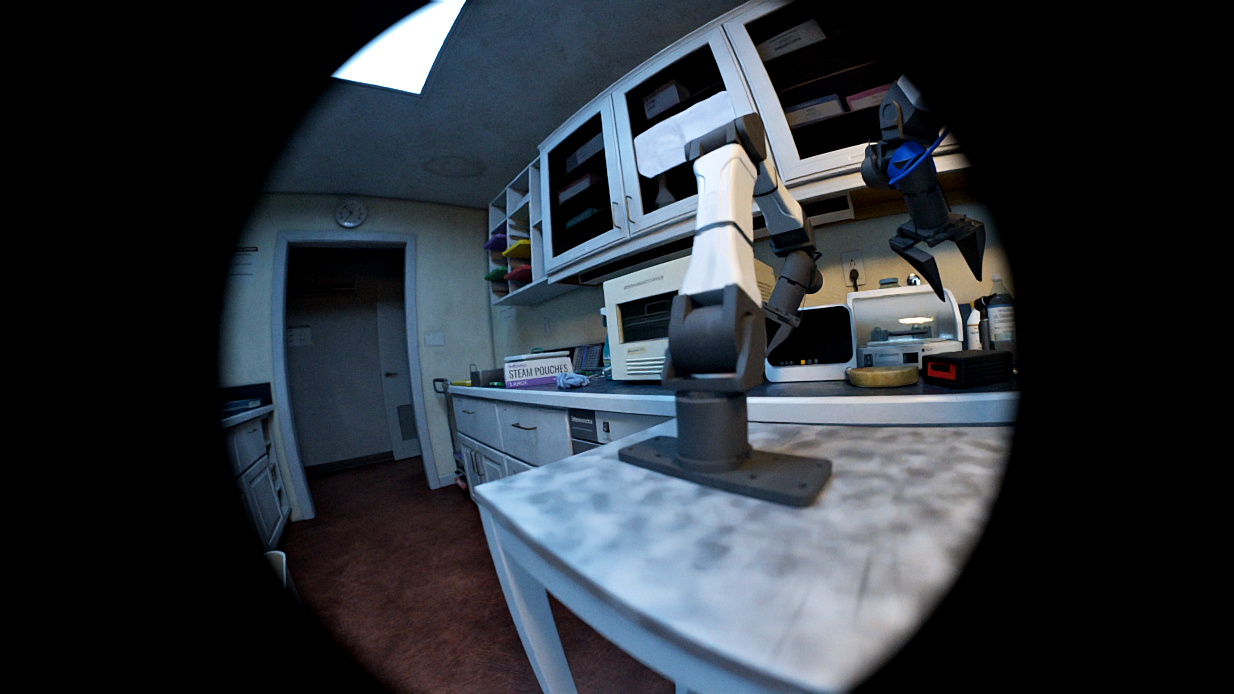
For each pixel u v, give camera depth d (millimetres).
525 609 246
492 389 1241
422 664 610
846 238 827
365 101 958
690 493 222
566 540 173
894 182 279
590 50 1041
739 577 121
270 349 1327
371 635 669
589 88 1318
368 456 2730
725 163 287
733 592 112
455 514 1759
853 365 535
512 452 1198
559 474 288
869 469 192
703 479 230
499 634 810
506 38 885
